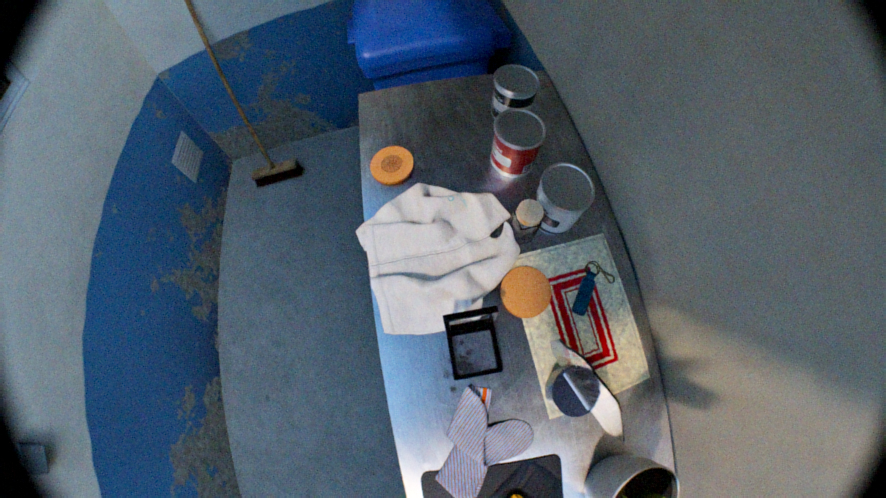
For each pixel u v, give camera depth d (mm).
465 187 683
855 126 116
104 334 654
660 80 414
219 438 1128
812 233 202
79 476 316
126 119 825
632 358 545
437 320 580
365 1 968
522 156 615
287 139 1775
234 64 1162
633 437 492
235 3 881
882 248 104
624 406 516
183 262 1215
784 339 248
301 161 1756
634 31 429
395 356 563
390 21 891
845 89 114
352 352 1378
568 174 563
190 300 1222
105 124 703
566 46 683
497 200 663
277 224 1611
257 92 1373
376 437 1241
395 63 900
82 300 579
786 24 155
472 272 574
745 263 320
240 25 989
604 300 588
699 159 380
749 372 308
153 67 943
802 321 219
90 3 425
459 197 634
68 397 410
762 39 198
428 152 718
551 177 560
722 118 312
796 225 225
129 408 669
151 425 747
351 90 1562
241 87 1304
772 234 266
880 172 97
